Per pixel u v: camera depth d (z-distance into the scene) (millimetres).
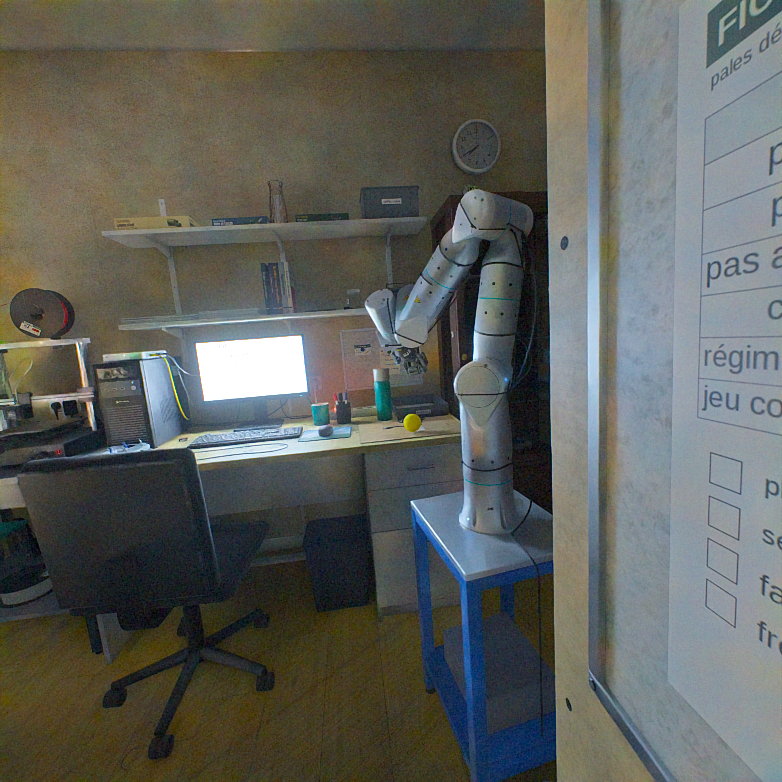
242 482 1957
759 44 125
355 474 2020
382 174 1954
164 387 1690
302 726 1164
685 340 163
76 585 1024
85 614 1096
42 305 1568
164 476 968
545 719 982
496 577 820
